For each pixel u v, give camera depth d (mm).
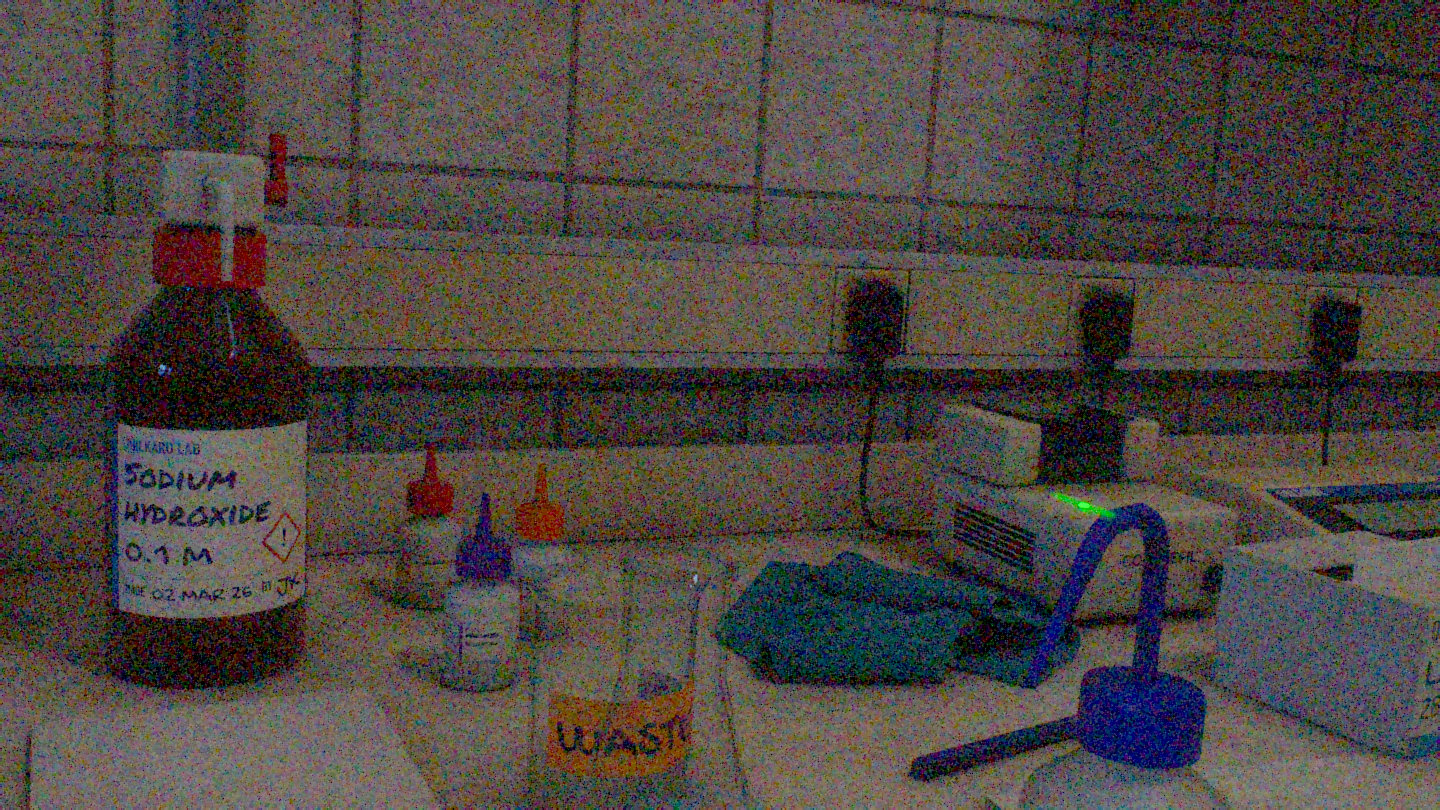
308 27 873
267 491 672
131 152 844
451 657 688
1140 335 1134
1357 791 616
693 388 1026
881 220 1068
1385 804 603
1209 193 1200
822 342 1011
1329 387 1217
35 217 787
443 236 885
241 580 668
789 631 777
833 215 1050
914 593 809
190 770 565
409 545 808
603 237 977
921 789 604
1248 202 1219
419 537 806
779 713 683
